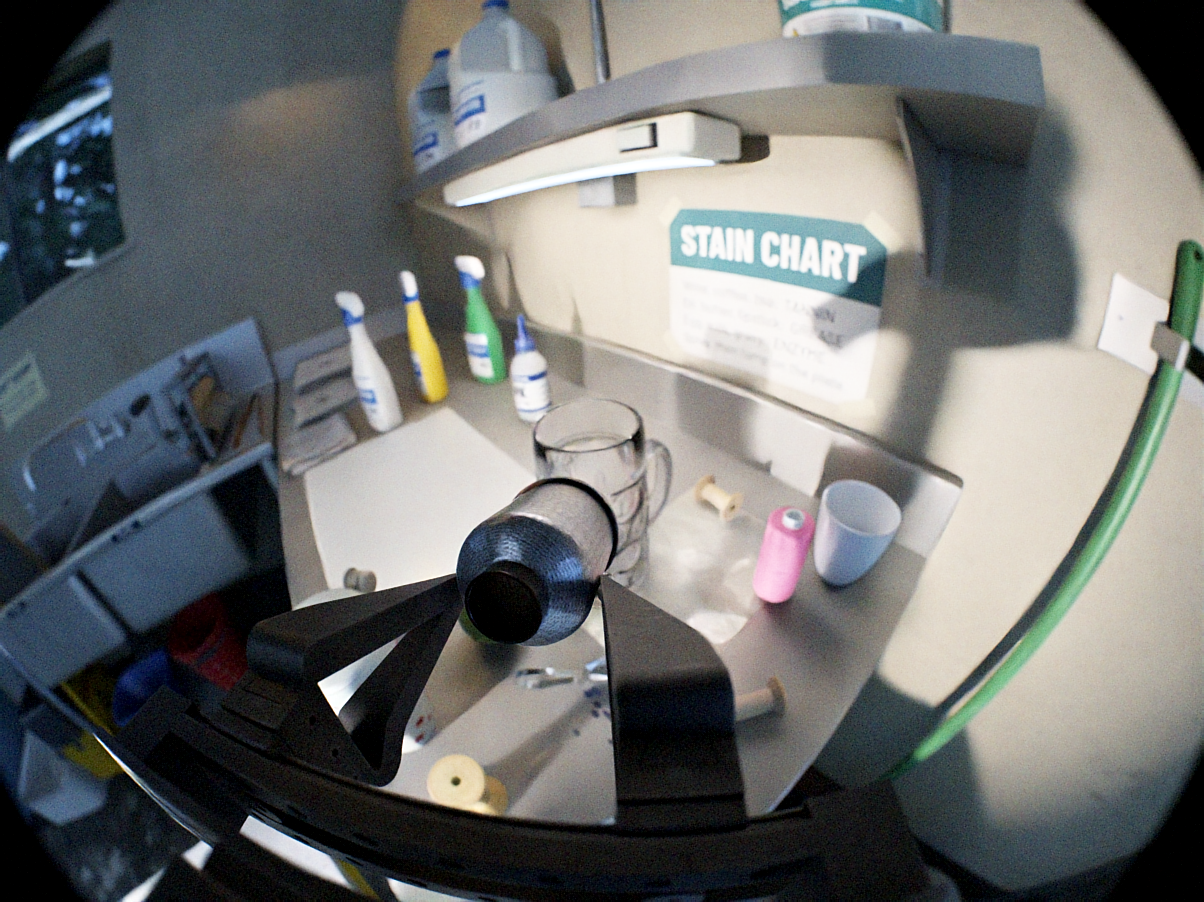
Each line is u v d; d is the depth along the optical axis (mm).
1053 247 178
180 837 530
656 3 318
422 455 630
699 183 445
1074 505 232
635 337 674
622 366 689
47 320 466
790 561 330
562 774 260
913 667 462
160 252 711
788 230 391
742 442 555
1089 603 223
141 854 391
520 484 546
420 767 261
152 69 358
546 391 695
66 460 632
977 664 368
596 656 348
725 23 286
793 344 456
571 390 804
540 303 849
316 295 1152
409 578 420
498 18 382
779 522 332
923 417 359
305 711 62
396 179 1141
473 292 778
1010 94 78
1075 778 211
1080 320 181
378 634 91
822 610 356
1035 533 277
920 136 176
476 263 736
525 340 650
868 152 276
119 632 560
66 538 616
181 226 728
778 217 391
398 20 739
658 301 599
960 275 267
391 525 495
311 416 805
